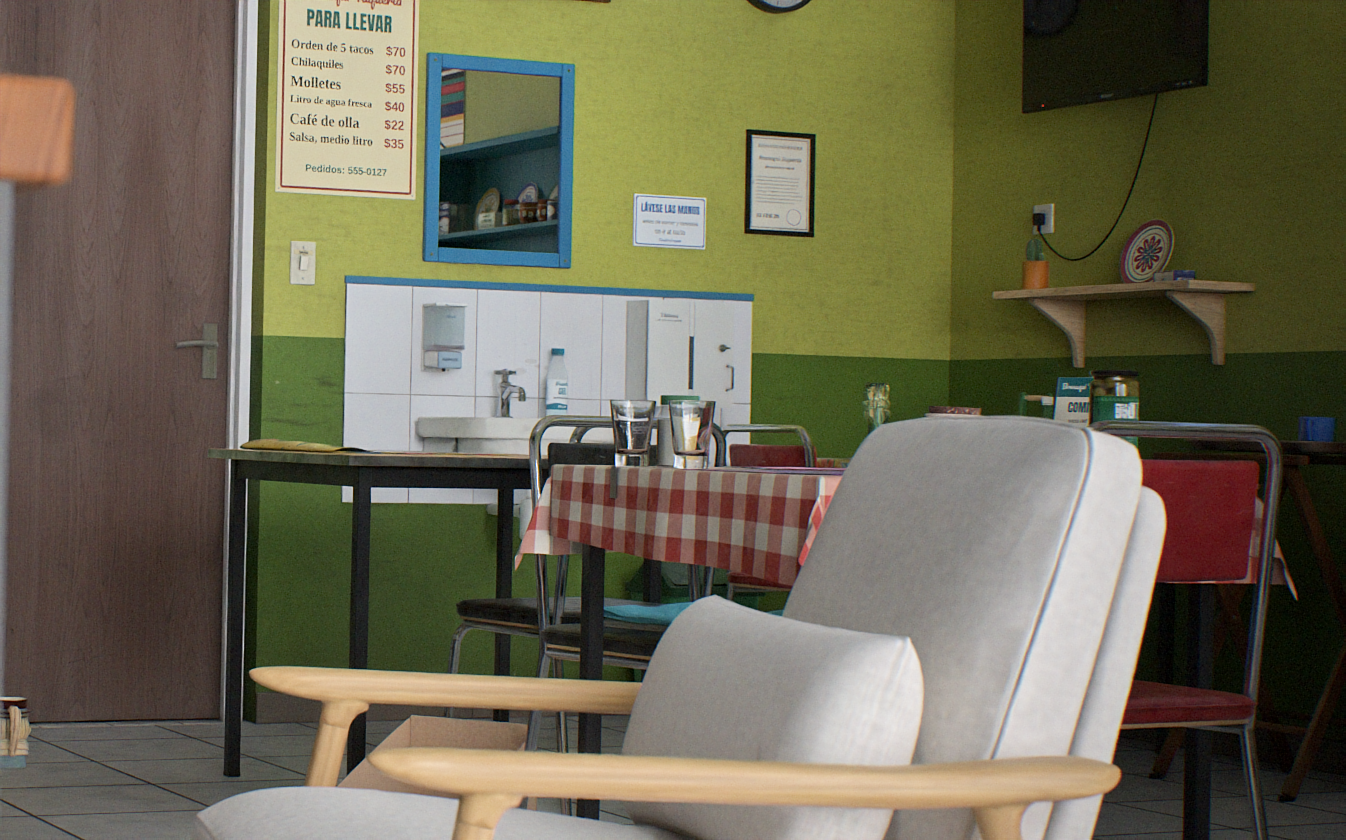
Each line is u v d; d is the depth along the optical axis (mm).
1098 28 7132
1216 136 6946
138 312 7126
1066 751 2271
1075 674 2271
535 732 4804
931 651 2358
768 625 2518
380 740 6833
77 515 7060
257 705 7150
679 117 7651
